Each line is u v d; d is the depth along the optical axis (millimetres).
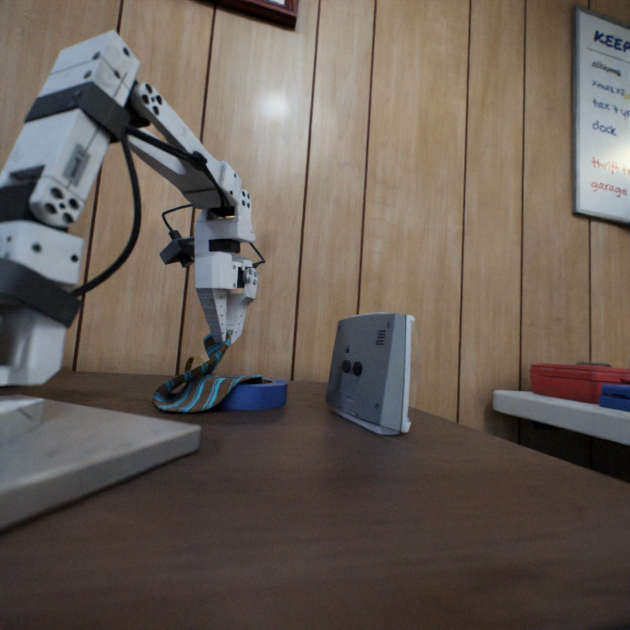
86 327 625
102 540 115
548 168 920
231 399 357
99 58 212
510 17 924
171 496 151
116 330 637
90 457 148
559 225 916
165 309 660
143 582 97
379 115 805
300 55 766
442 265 819
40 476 127
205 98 709
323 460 213
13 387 396
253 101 732
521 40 928
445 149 843
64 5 653
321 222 751
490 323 841
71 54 229
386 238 787
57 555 106
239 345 690
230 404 356
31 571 98
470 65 880
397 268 789
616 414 532
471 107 872
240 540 121
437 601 98
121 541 116
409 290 792
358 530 133
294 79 758
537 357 868
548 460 248
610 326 935
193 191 342
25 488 122
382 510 152
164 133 268
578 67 954
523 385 852
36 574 97
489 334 838
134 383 496
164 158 307
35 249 184
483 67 890
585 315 916
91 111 204
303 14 775
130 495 149
